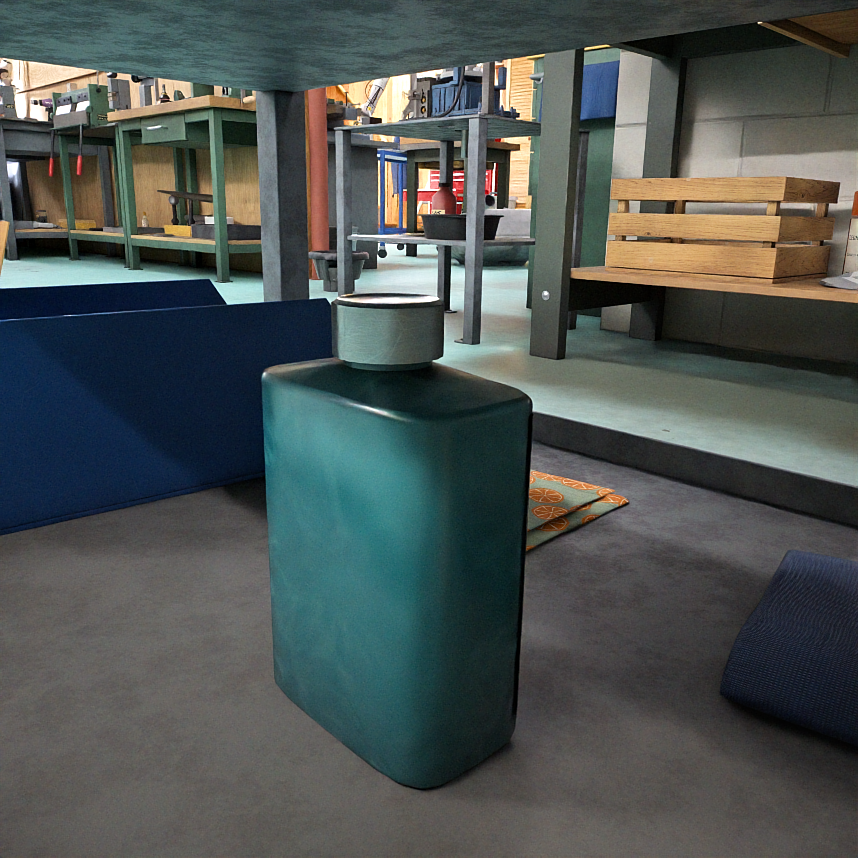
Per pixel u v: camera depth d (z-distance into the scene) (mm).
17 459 476
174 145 4200
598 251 2782
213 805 267
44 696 324
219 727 307
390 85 9226
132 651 358
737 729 311
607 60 2624
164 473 540
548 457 652
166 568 441
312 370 283
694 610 404
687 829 260
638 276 1829
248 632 376
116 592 412
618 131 2354
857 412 1512
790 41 1910
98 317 489
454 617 259
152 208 5202
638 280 1831
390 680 267
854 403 1585
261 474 591
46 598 405
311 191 4009
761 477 559
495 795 273
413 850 249
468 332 2192
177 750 293
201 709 318
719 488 583
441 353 278
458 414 242
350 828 258
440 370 276
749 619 382
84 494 507
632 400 1577
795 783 281
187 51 637
